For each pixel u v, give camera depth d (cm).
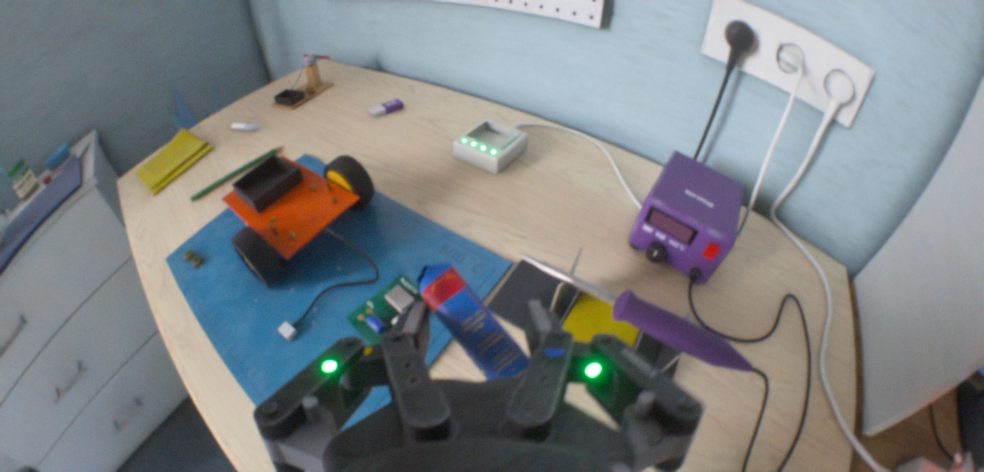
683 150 44.9
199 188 44.3
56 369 41.1
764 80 30.5
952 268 11.8
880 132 22.3
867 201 27.5
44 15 32.0
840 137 27.2
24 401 30.3
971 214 9.5
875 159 24.3
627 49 41.2
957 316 9.6
